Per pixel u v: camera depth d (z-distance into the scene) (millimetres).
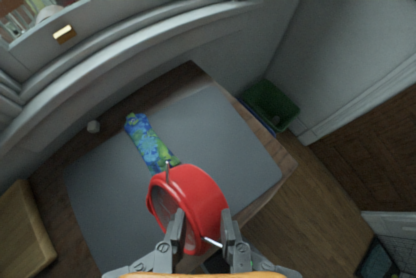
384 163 712
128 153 333
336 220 1055
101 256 245
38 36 167
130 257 254
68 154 318
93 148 331
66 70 233
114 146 335
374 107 618
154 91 403
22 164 266
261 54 833
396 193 709
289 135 1297
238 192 325
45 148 306
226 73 750
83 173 303
